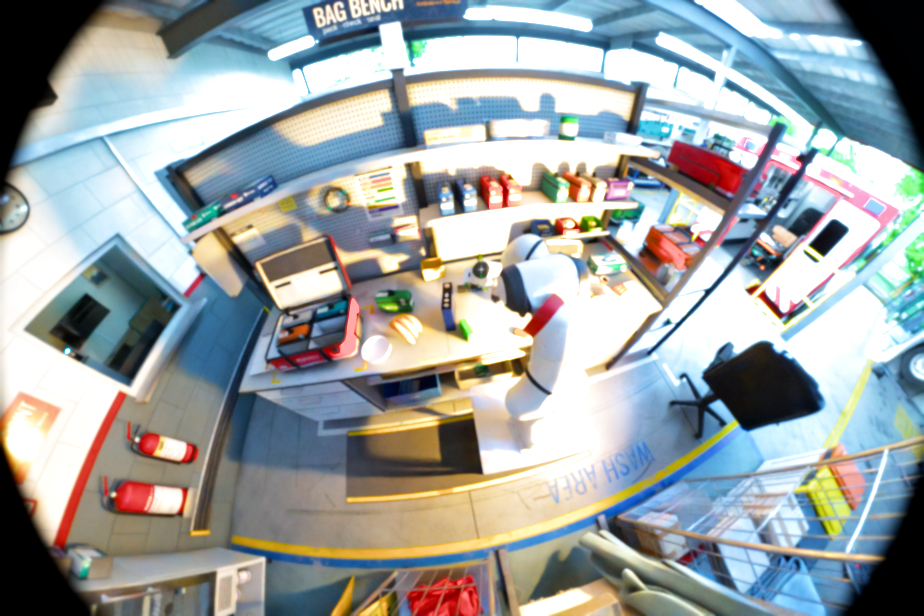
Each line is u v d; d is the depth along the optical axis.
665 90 2.996
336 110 0.685
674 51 2.295
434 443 1.526
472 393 0.944
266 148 0.697
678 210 3.896
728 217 0.612
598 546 0.731
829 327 1.538
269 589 0.760
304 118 0.666
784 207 2.568
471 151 0.765
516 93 0.766
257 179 0.780
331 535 1.081
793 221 2.575
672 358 1.756
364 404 1.351
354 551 1.025
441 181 1.053
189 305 1.235
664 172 0.857
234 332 1.676
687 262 1.107
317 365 1.004
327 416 1.457
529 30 2.652
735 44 1.055
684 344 1.830
